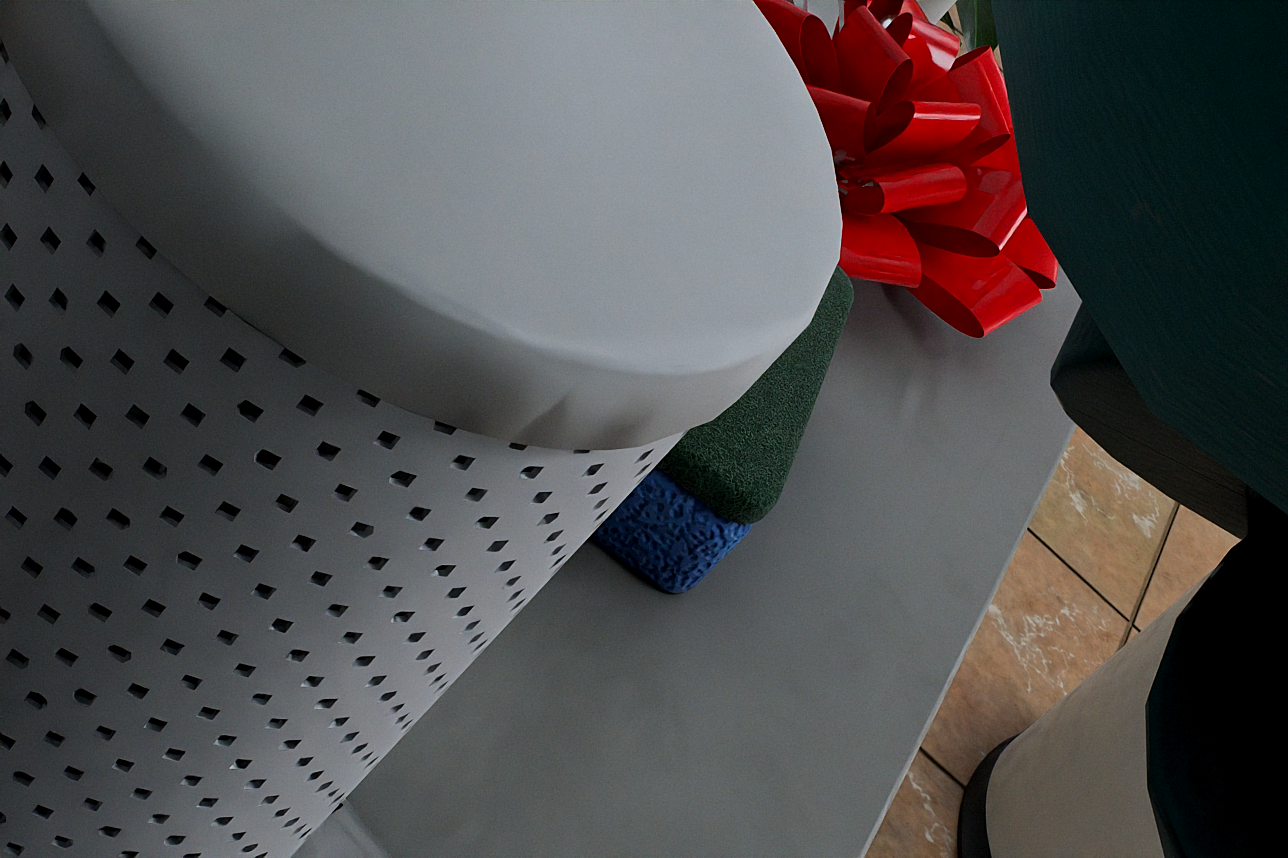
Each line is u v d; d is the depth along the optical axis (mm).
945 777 1827
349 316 164
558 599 487
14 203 171
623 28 199
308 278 163
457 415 171
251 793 206
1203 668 57
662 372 174
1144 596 2152
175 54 163
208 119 161
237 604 184
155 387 172
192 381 171
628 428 179
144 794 202
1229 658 57
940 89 641
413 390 168
